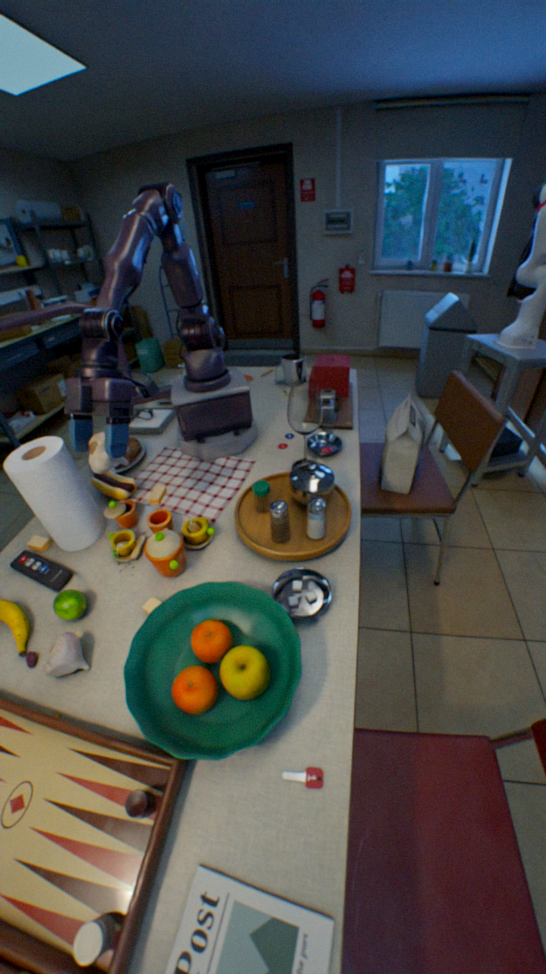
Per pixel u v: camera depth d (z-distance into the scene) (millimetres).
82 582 580
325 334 3585
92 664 453
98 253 3167
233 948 219
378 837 423
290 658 422
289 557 575
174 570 567
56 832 286
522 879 359
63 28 1158
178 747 327
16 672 440
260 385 1264
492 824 415
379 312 3303
